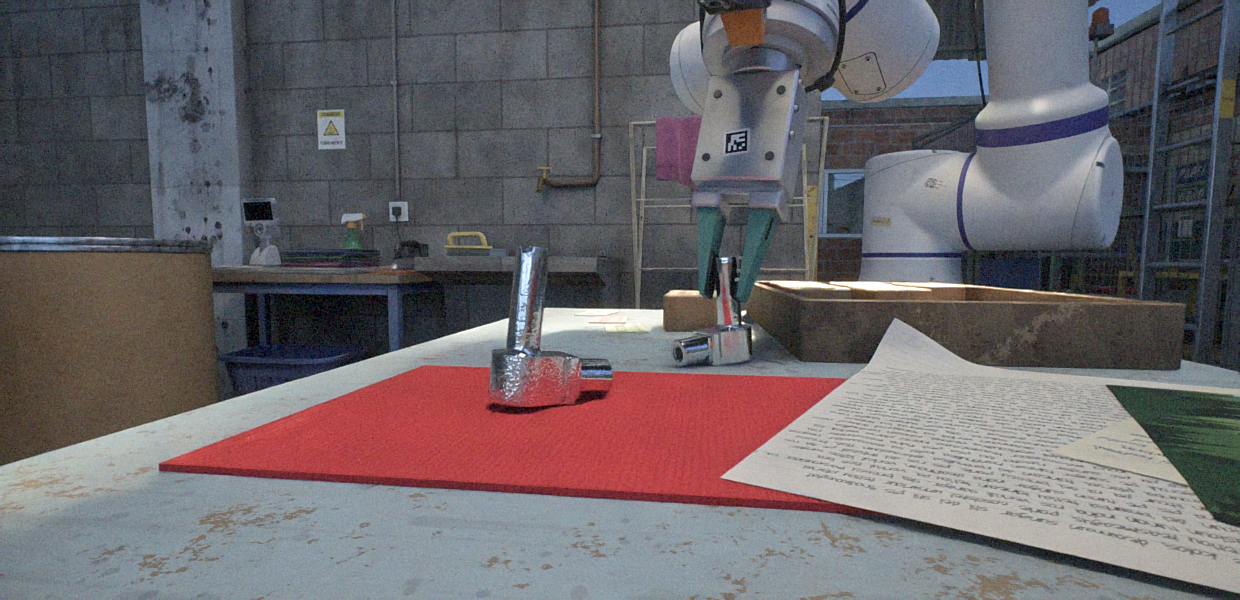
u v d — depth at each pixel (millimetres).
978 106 11940
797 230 2374
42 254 1506
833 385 333
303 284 2097
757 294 678
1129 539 149
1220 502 169
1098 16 3387
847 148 8014
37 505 174
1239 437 231
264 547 149
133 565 140
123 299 1603
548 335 569
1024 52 798
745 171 404
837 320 419
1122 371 395
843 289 581
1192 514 163
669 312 598
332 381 351
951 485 183
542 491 183
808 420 257
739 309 416
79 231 2841
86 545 150
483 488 185
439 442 226
